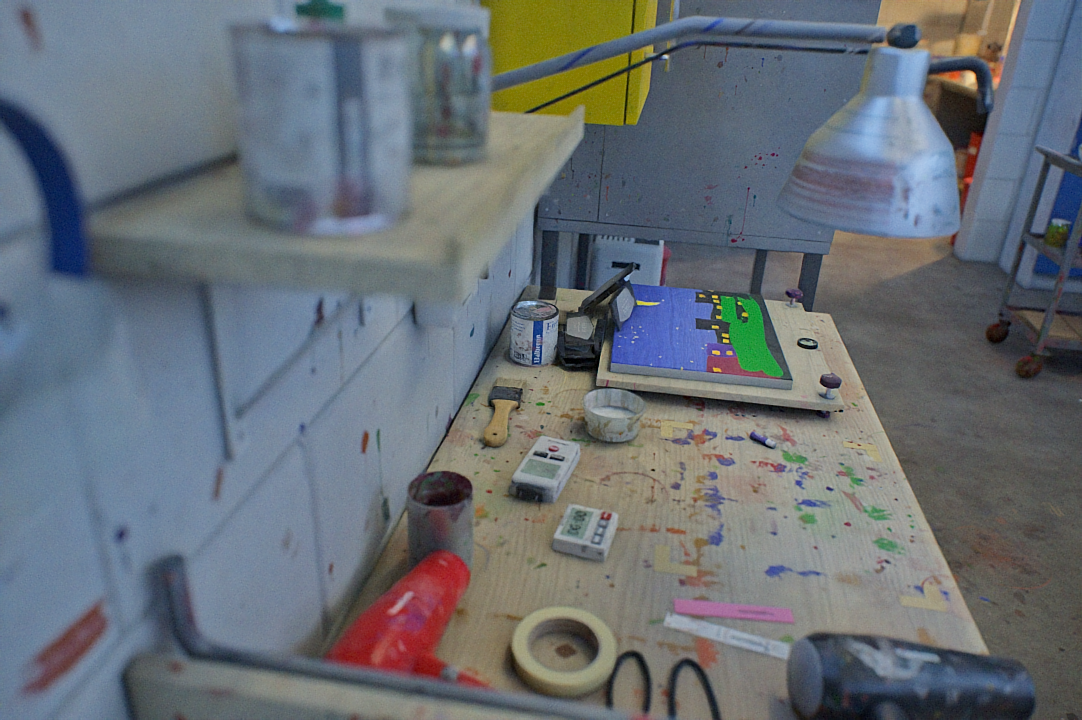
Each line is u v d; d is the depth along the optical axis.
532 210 1.817
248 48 0.367
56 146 0.312
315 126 0.375
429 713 0.449
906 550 0.991
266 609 0.659
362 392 0.830
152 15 0.437
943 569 0.960
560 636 0.833
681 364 1.333
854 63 1.602
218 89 0.508
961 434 2.839
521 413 1.269
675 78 1.668
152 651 0.502
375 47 0.375
